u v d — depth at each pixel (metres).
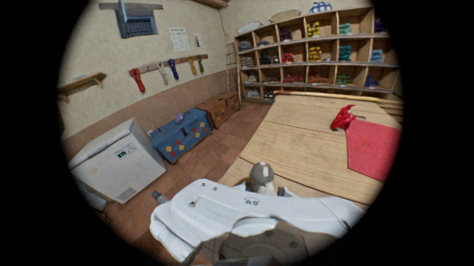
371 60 0.552
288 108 0.428
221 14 1.985
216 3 1.682
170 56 1.359
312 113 0.338
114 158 0.508
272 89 2.091
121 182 0.516
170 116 1.506
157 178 0.866
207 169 0.971
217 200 0.069
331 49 1.012
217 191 0.086
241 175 0.202
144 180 0.714
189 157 1.180
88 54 0.466
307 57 1.165
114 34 0.645
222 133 1.563
